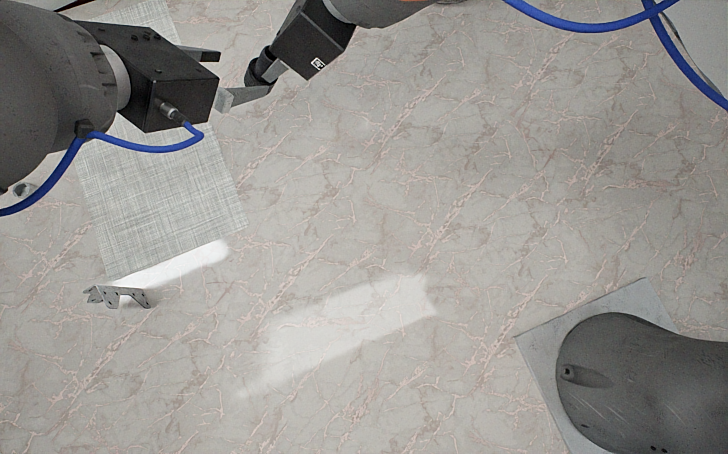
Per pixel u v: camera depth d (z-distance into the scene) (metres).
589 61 0.815
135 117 0.334
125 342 0.677
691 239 0.736
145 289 0.697
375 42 0.814
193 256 0.712
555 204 0.746
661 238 0.736
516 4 0.240
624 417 0.548
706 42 0.783
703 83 0.302
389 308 0.698
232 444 0.646
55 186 0.735
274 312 0.693
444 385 0.672
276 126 0.770
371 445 0.650
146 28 0.379
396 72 0.800
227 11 0.824
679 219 0.744
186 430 0.649
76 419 0.650
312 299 0.699
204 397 0.661
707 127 0.787
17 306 0.687
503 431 0.658
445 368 0.678
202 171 0.745
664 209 0.748
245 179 0.745
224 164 0.749
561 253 0.726
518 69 0.807
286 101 0.782
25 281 0.696
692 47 0.812
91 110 0.275
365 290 0.704
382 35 0.818
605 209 0.746
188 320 0.687
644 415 0.513
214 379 0.667
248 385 0.666
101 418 0.651
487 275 0.714
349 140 0.766
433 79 0.799
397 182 0.750
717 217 0.747
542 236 0.732
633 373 0.540
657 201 0.751
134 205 0.728
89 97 0.270
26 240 0.712
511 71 0.806
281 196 0.739
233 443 0.647
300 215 0.732
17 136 0.200
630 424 0.542
